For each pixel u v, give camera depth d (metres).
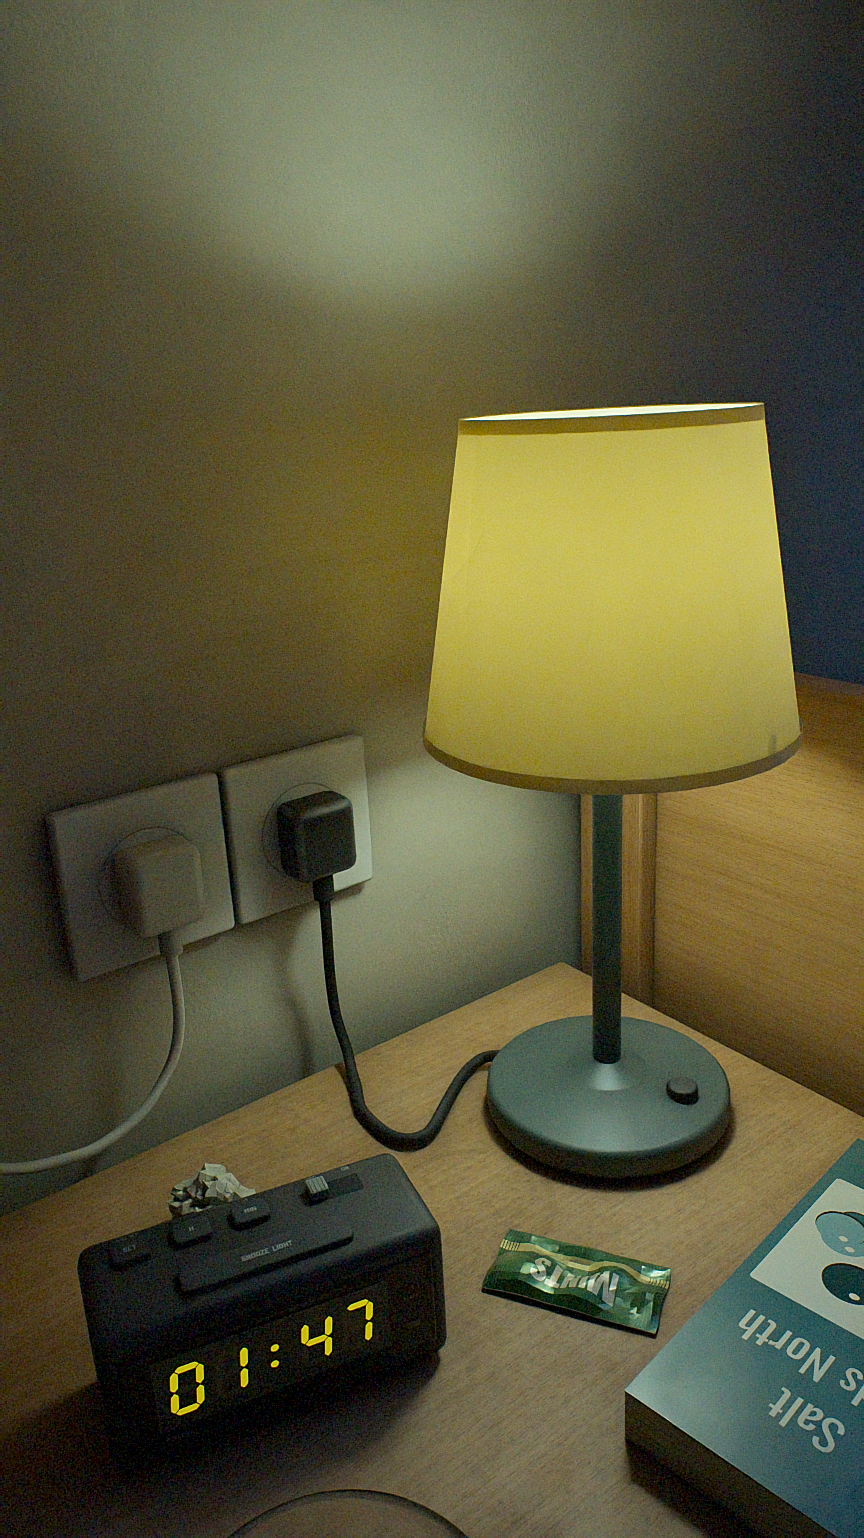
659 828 0.649
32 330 0.451
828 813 0.553
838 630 0.846
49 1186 0.544
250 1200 0.419
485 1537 0.355
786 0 0.663
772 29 0.662
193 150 0.473
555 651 0.418
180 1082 0.577
